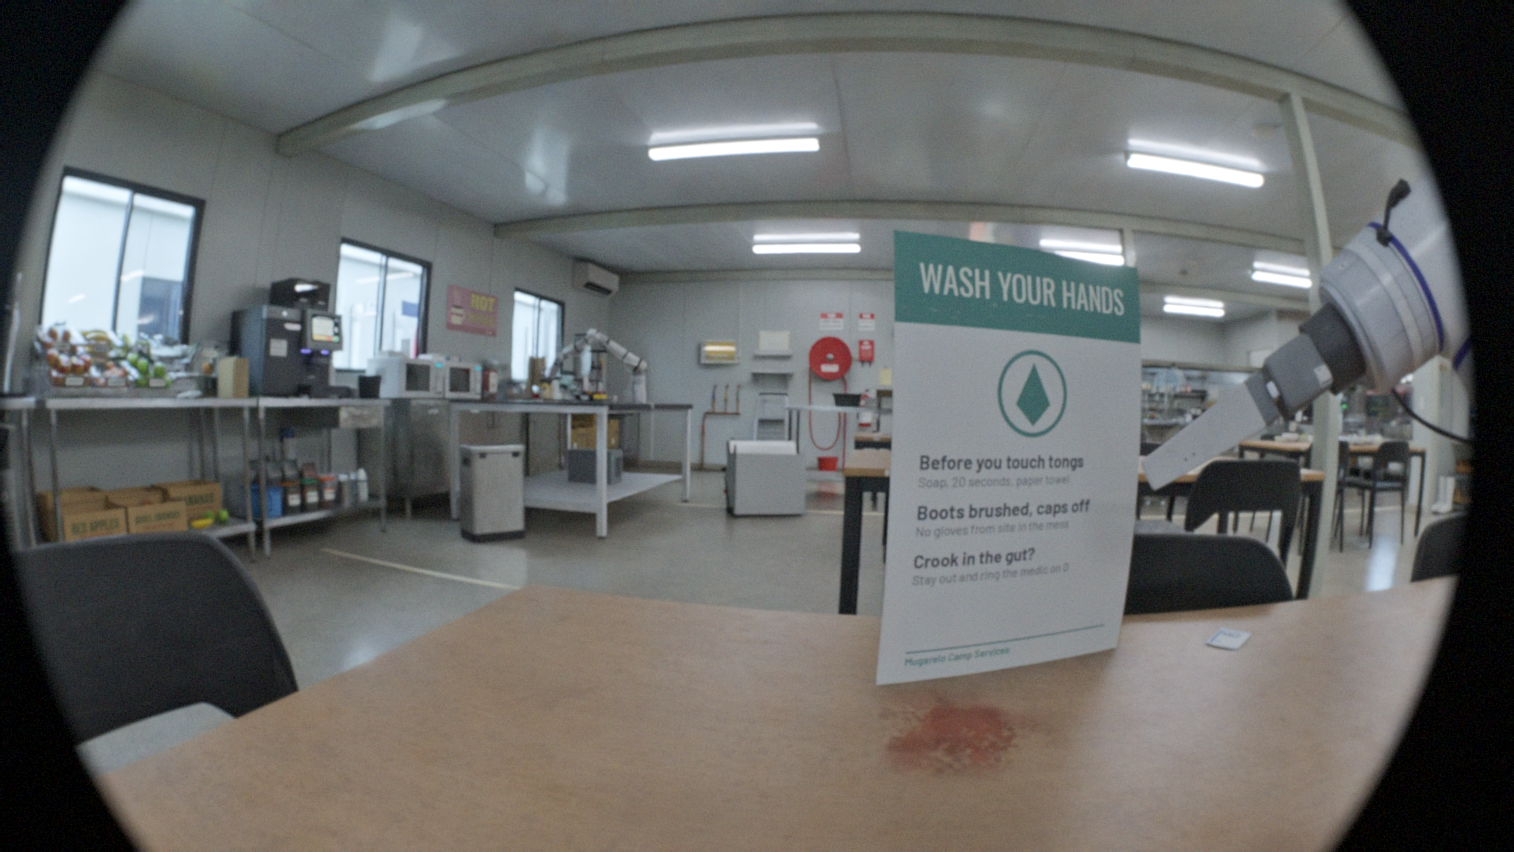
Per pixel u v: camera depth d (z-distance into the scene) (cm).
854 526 197.9
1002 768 28.7
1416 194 21.0
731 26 268.1
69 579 30.5
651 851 22.9
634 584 325.4
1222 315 916.5
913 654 41.3
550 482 532.2
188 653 41.6
